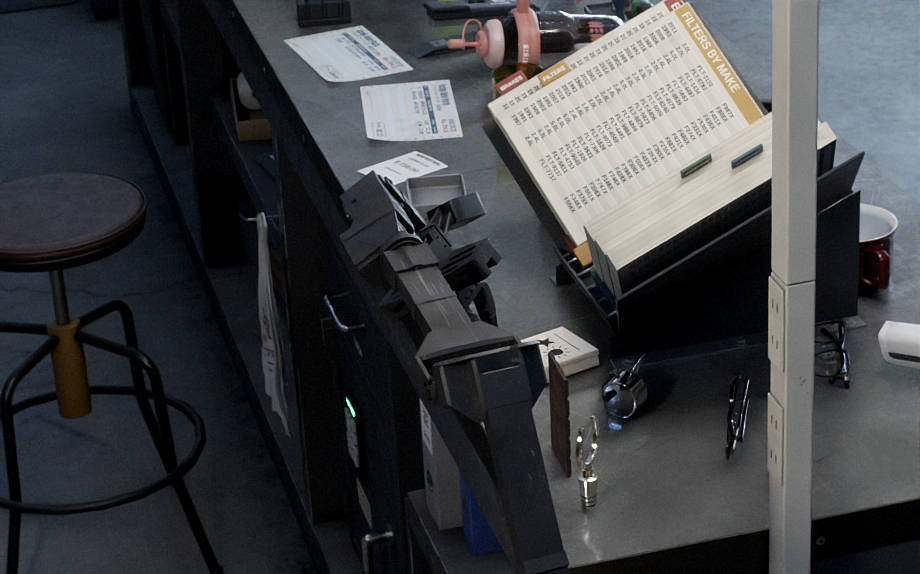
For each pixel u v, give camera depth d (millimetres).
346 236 2301
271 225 4420
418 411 3534
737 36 6664
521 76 2974
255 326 4925
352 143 3417
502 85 2974
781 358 2269
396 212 2313
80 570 4265
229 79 5111
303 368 4049
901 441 2548
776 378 2300
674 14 2927
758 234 2642
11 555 4070
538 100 2922
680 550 2383
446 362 2064
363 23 3899
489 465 2620
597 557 2370
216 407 4808
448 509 3361
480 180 3268
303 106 3564
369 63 3716
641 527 2418
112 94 6505
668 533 2404
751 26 6735
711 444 2566
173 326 5160
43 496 4515
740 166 2575
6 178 5990
